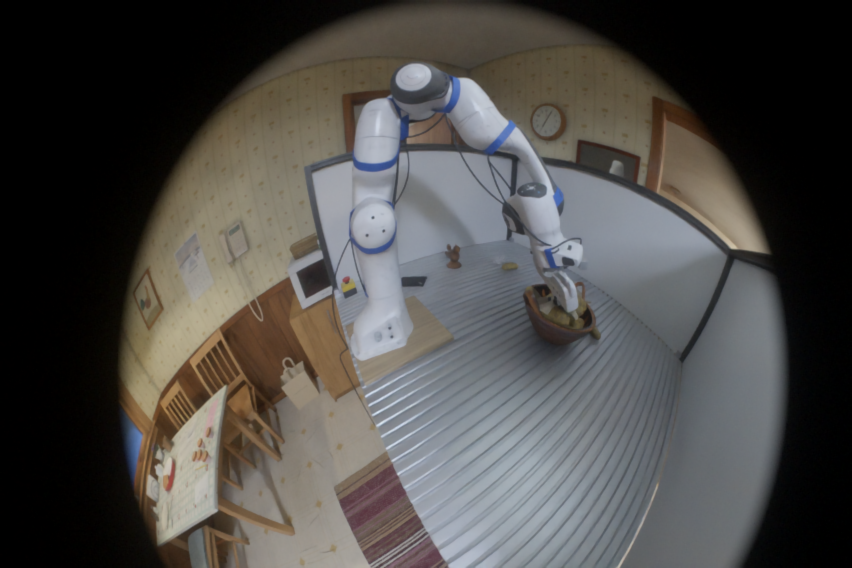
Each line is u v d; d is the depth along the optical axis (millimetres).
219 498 416
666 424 421
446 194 936
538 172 344
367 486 1183
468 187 966
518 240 1315
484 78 650
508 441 446
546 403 505
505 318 725
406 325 625
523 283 907
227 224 556
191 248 385
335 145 753
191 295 537
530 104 636
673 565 102
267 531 852
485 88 724
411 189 822
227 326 904
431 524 341
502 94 694
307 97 356
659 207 422
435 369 584
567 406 494
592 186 672
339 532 978
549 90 470
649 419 443
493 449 448
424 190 860
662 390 519
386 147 280
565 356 624
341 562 858
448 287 871
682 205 1556
